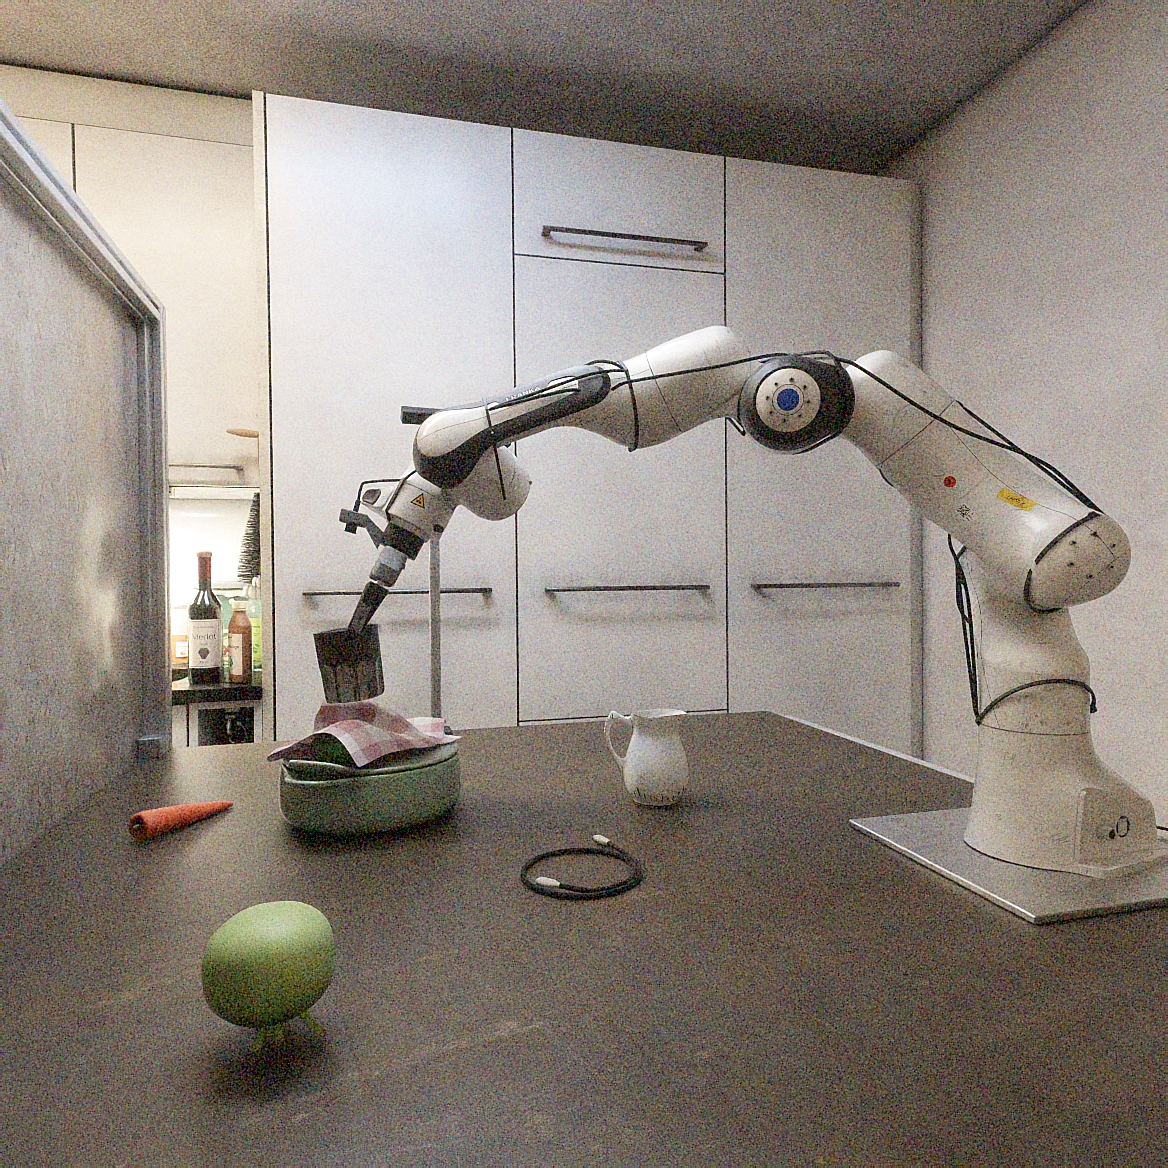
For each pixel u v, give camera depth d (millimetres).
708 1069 515
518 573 1871
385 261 1789
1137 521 1558
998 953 668
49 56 1808
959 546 982
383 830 964
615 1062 523
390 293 1792
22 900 797
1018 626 896
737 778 1227
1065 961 654
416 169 1805
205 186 1909
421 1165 435
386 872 856
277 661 1737
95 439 1206
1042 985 617
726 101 1986
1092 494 1655
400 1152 445
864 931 708
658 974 635
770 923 725
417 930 717
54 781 1039
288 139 1735
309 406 1750
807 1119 469
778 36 1750
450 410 946
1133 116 1564
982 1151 444
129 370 1380
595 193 1911
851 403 852
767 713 1778
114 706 1278
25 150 907
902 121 2086
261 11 1663
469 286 1837
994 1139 453
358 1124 468
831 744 1460
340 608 1770
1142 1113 475
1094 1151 444
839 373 848
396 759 1014
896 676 2133
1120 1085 500
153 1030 567
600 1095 491
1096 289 1643
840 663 2090
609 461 1925
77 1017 586
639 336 1942
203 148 1908
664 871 851
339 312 1765
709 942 689
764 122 2081
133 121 1888
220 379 1920
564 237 1893
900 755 1383
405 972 642
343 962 660
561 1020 572
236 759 1385
